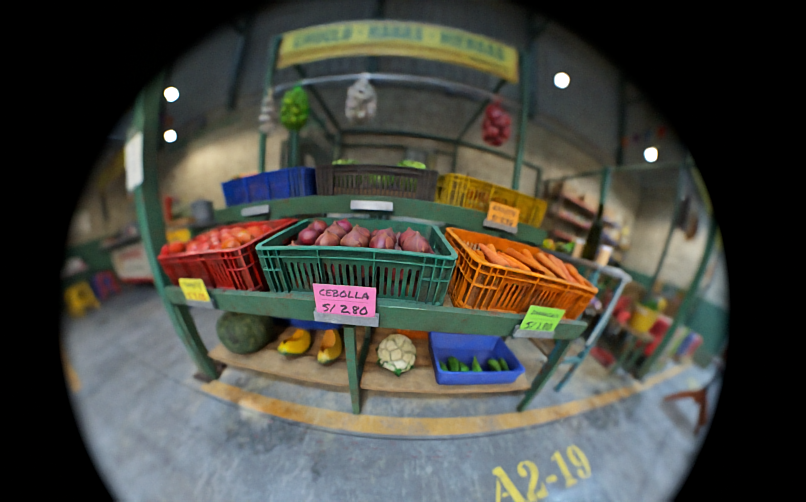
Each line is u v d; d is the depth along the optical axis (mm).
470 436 601
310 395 720
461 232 623
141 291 1408
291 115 590
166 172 1637
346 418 648
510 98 1401
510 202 597
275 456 450
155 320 925
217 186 2032
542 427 600
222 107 1306
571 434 536
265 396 661
